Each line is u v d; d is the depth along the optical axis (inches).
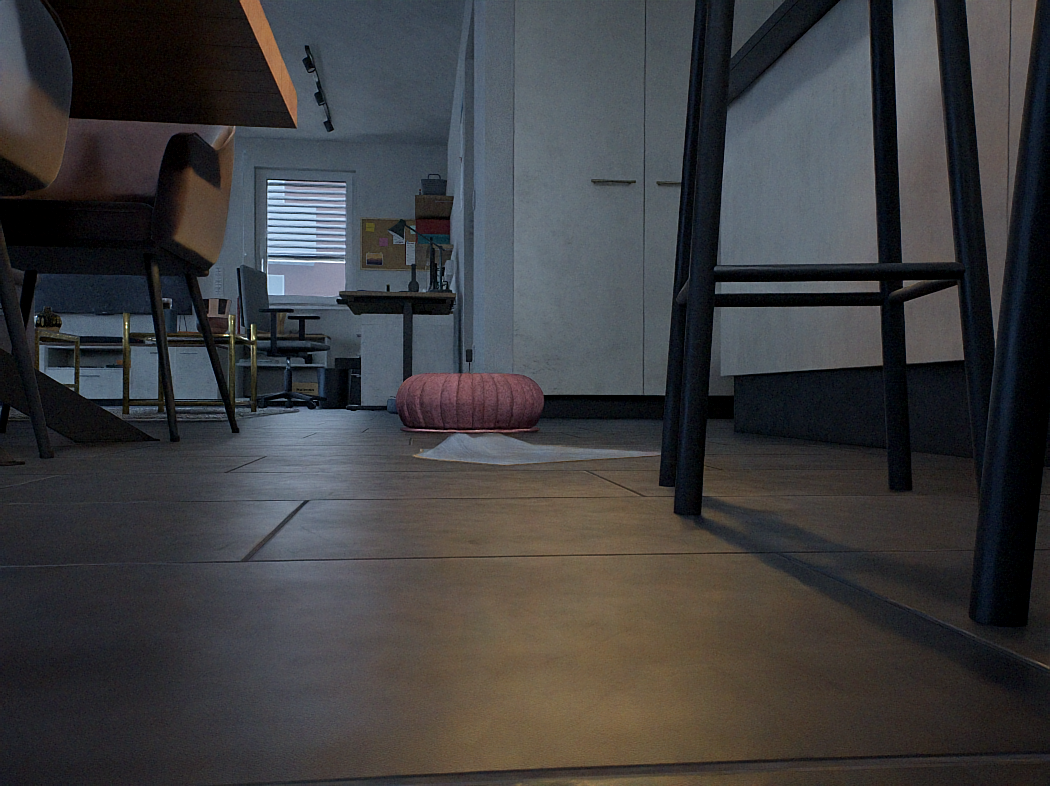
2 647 13.55
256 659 12.86
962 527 26.39
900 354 36.59
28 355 52.71
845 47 71.13
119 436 72.59
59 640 13.91
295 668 12.43
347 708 10.85
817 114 75.88
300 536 24.03
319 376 264.47
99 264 81.50
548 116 153.74
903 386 36.68
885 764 9.32
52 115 52.00
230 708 10.87
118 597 16.82
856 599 16.85
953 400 58.64
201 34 60.59
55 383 70.12
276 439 77.10
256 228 332.88
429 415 92.54
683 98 156.52
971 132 28.70
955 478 42.50
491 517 27.87
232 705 10.97
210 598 16.71
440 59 251.35
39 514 28.48
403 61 253.05
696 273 29.14
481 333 158.76
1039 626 15.03
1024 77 50.43
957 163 28.72
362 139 329.62
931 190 59.14
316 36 236.23
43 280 317.67
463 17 223.72
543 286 153.53
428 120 306.47
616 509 29.99
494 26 152.68
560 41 154.03
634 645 13.62
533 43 153.49
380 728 10.20
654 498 33.30
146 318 324.45
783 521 27.34
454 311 271.45
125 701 11.14
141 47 63.01
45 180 53.55
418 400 93.14
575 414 156.25
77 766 9.22
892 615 15.65
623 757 9.41
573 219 154.18
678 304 37.19
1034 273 14.76
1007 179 51.73
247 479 40.30
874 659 13.01
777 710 10.86
